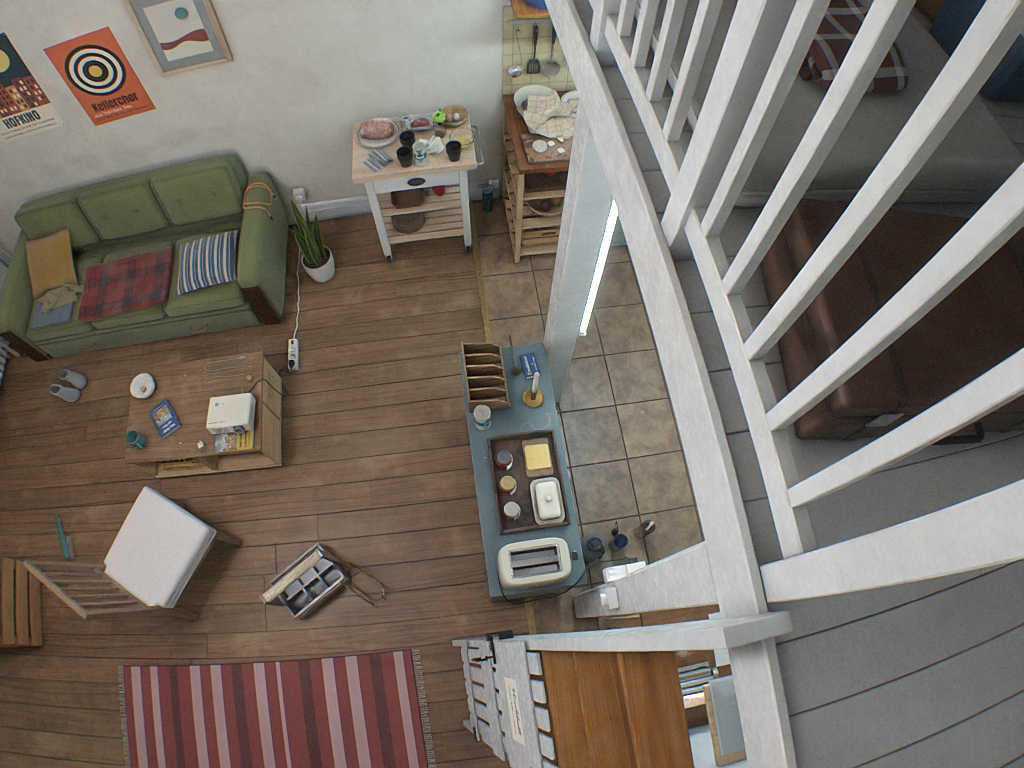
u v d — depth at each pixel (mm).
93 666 2717
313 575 2993
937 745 731
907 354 826
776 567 773
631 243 1224
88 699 2634
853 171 1064
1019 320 859
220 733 2615
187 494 3166
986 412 412
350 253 3858
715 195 873
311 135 3287
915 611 830
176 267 3309
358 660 2814
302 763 2575
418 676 2790
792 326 968
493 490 2356
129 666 2731
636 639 965
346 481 3221
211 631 2849
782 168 1050
